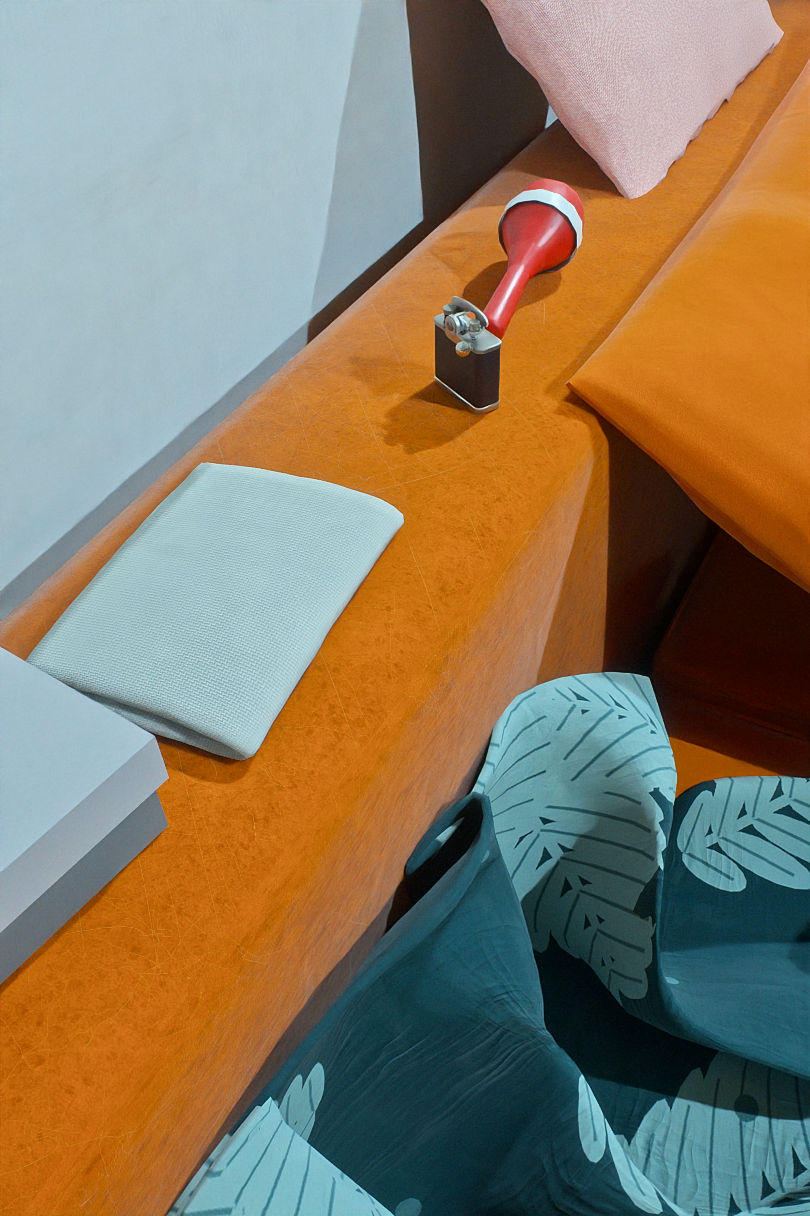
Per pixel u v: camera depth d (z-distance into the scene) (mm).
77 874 409
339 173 828
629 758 629
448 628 532
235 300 760
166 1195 418
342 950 507
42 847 383
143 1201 403
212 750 464
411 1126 572
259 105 723
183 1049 401
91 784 395
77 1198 365
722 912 704
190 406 750
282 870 442
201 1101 422
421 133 919
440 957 557
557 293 737
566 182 861
